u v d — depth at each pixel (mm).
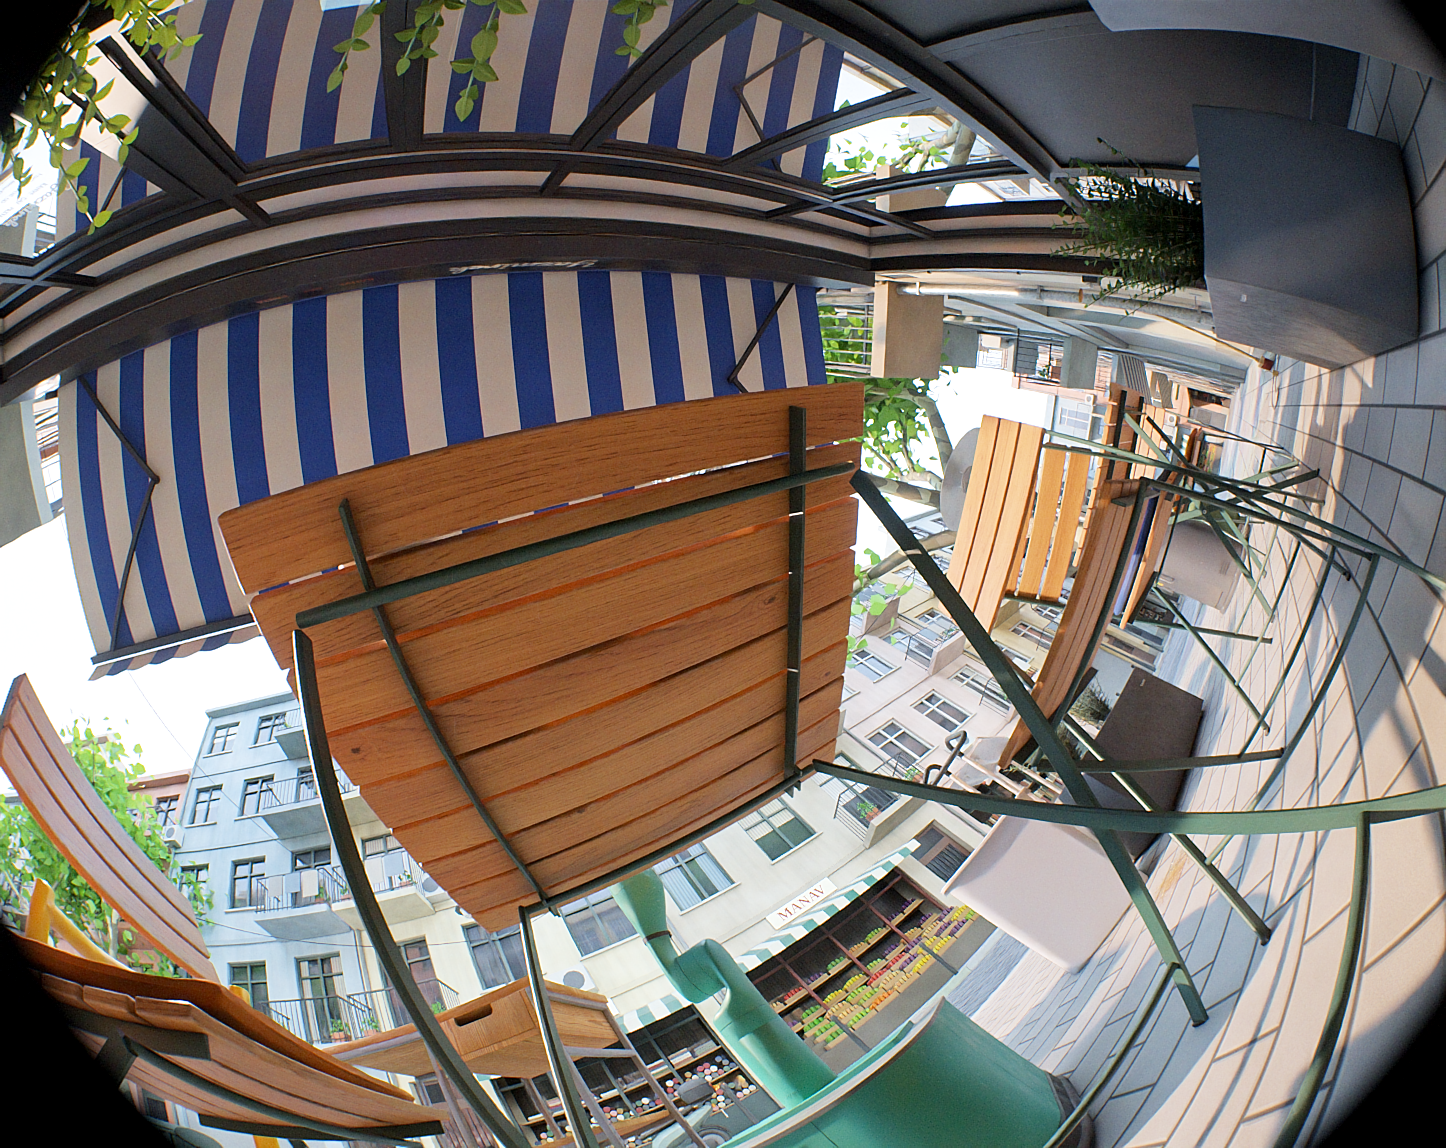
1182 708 1334
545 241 1913
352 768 295
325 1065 91
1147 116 638
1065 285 2798
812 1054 414
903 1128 198
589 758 454
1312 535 330
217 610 1473
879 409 9874
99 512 921
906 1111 216
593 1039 901
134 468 1084
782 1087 359
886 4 549
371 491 266
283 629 242
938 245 2592
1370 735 180
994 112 896
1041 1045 482
